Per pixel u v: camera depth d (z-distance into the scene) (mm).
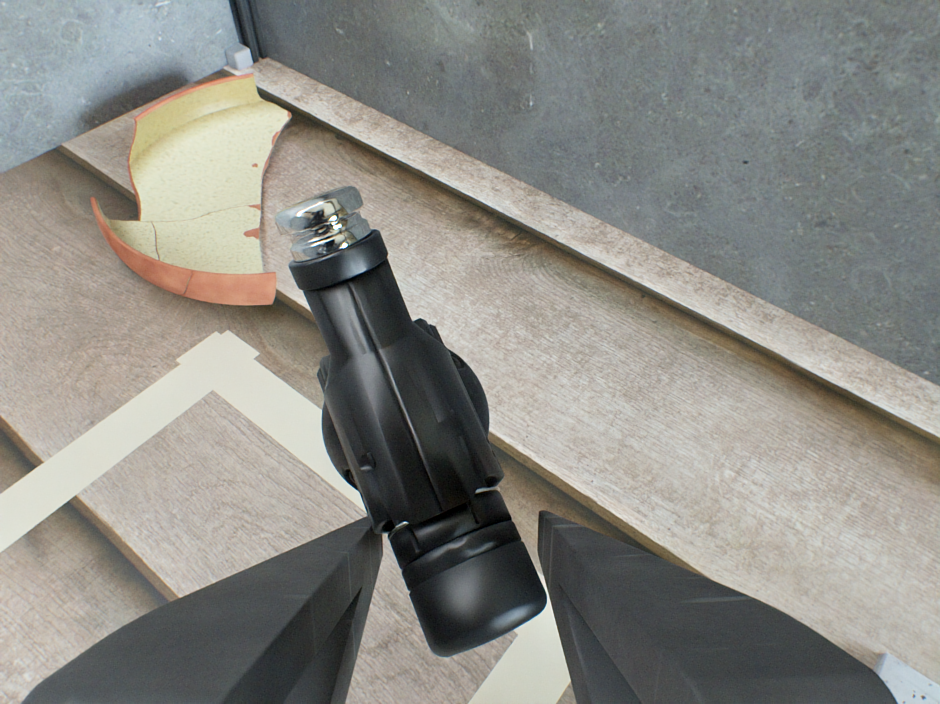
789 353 498
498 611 110
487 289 532
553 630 370
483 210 592
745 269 525
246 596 93
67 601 373
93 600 374
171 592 378
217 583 97
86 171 613
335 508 412
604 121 524
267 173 618
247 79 621
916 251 436
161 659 74
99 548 392
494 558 114
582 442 446
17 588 377
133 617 369
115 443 436
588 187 574
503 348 495
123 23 628
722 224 514
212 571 386
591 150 549
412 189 608
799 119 432
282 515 408
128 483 419
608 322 513
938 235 422
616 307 523
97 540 395
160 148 594
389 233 570
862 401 472
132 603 373
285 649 84
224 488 418
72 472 422
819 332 512
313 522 406
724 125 466
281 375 474
